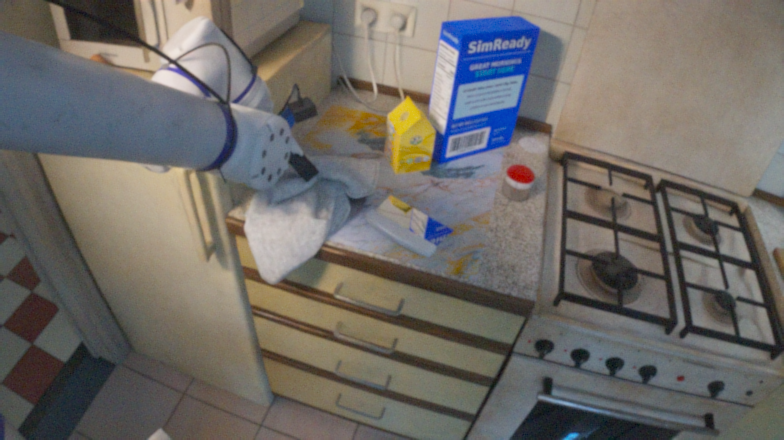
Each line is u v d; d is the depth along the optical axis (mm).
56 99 295
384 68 1257
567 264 950
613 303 883
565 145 1195
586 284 912
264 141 570
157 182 883
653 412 943
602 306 831
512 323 888
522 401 1041
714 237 996
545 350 869
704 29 891
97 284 1381
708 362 796
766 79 903
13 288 1714
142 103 390
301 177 904
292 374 1297
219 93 685
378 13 1149
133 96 378
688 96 1003
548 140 1210
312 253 862
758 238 1034
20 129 277
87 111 328
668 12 898
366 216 914
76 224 1099
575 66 1102
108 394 1467
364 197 962
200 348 1327
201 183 846
